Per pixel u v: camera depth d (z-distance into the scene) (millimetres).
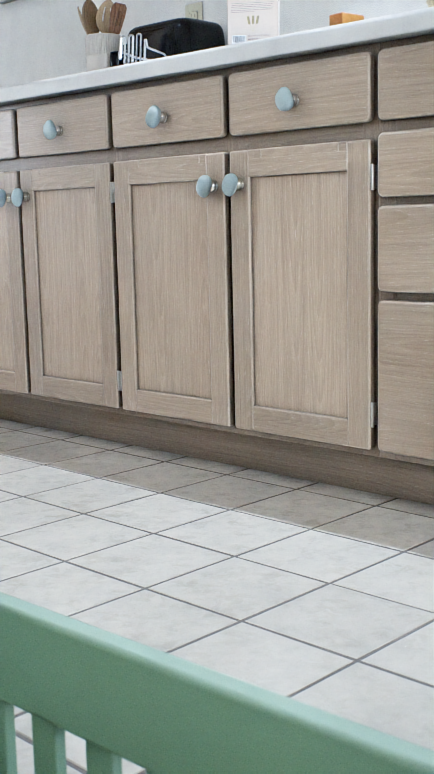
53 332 2668
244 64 2112
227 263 2202
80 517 1997
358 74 1903
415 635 1394
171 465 2409
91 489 2208
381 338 1942
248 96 2095
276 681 1265
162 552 1772
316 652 1347
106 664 392
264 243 2126
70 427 2813
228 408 2249
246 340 2184
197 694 360
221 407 2262
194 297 2289
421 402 1897
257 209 2128
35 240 2662
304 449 2236
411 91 1829
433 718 1162
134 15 3190
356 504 2043
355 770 316
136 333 2438
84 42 3369
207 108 2178
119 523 1955
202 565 1700
